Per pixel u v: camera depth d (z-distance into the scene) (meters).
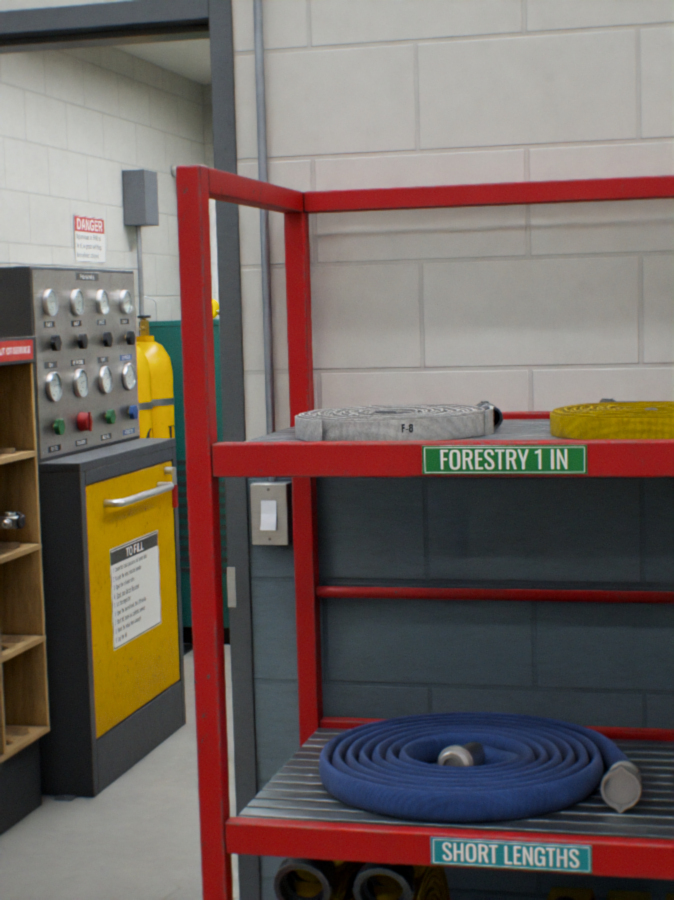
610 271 2.822
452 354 2.905
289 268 2.902
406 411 2.573
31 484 4.778
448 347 2.906
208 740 2.385
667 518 2.840
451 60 2.854
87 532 4.916
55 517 4.887
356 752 2.661
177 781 5.100
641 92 2.780
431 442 2.265
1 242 5.889
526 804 2.400
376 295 2.929
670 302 2.802
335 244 2.938
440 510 2.939
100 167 6.849
